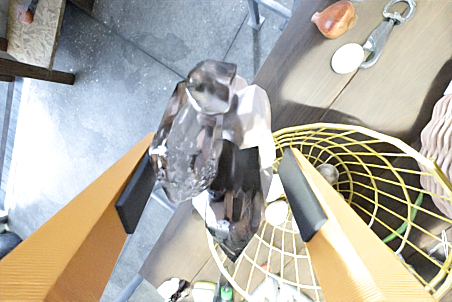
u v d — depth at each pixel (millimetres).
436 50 281
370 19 294
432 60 285
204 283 497
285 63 340
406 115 308
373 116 321
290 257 424
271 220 365
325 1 305
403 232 349
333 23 273
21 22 1213
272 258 437
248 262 458
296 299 418
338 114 335
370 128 326
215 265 488
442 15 271
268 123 67
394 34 290
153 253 541
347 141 341
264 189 75
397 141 178
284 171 68
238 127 54
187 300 545
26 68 1138
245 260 459
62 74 1326
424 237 341
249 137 56
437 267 346
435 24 275
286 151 68
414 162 320
